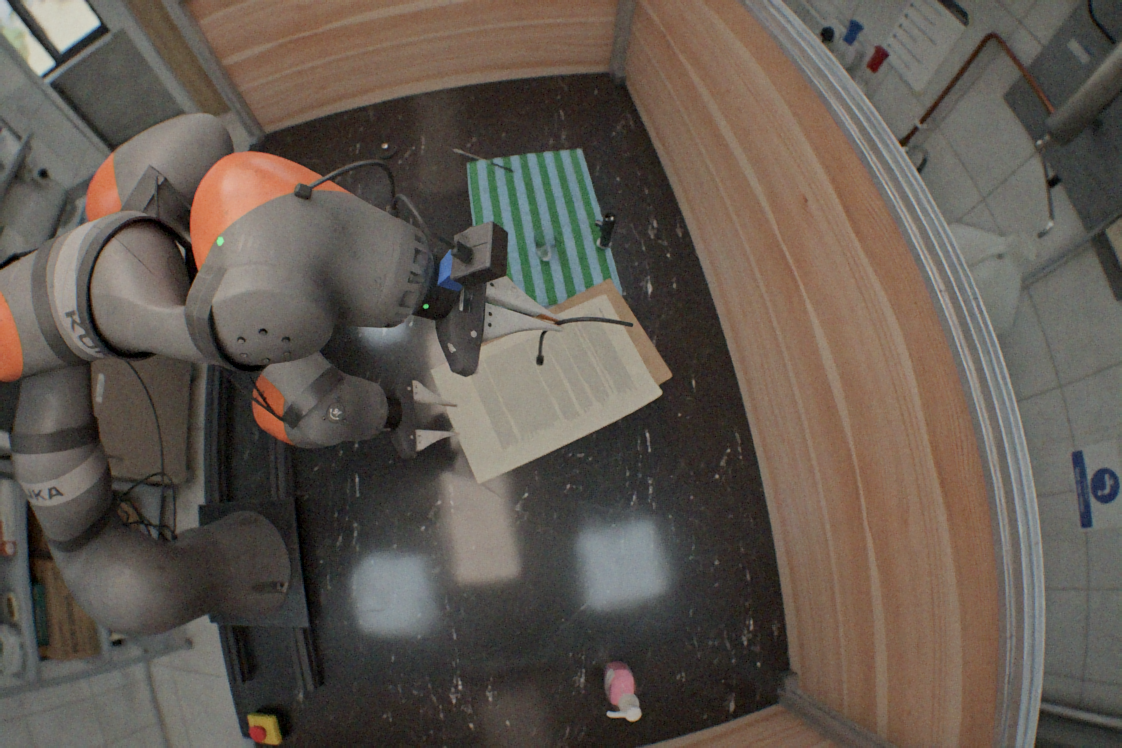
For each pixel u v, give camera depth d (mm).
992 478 286
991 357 299
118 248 244
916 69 741
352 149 1174
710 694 744
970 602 322
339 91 1157
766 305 780
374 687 756
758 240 761
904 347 445
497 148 1157
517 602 817
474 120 1196
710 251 975
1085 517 441
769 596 805
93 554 385
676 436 915
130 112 2236
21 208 993
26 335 222
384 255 321
